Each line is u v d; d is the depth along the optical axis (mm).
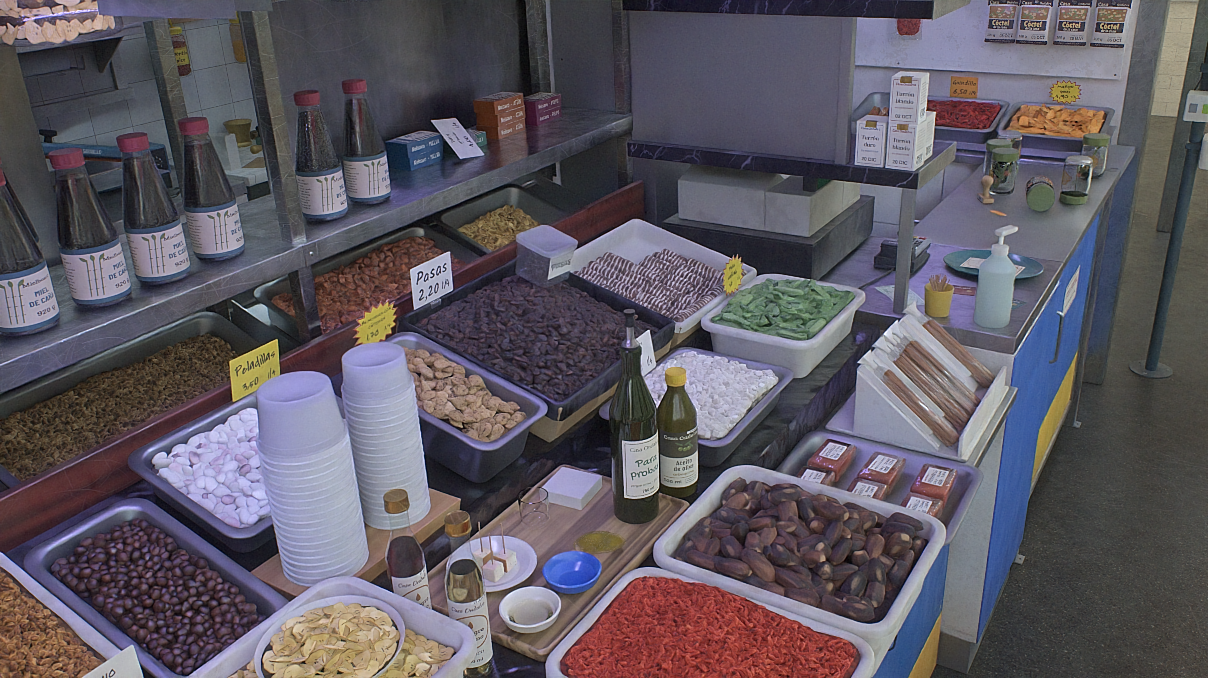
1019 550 2904
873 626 1308
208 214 1620
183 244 1578
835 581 1415
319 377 1786
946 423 1943
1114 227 3557
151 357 1783
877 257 2484
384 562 1412
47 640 1134
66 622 1169
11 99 1587
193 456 1487
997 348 2128
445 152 2259
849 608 1343
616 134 2489
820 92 2174
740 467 1672
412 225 2294
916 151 2099
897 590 1412
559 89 2670
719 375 1856
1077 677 2445
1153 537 2931
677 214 2595
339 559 1348
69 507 1429
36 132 1629
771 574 1409
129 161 1515
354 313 1986
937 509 1671
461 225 2444
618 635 1310
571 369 1821
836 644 1276
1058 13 3359
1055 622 2624
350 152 1875
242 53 3919
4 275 1364
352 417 1405
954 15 3567
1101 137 3050
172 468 1463
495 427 1617
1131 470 3254
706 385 1826
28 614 1160
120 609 1231
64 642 1142
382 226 1868
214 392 1605
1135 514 3037
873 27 3734
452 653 1181
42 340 1392
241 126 3962
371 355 1433
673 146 2393
